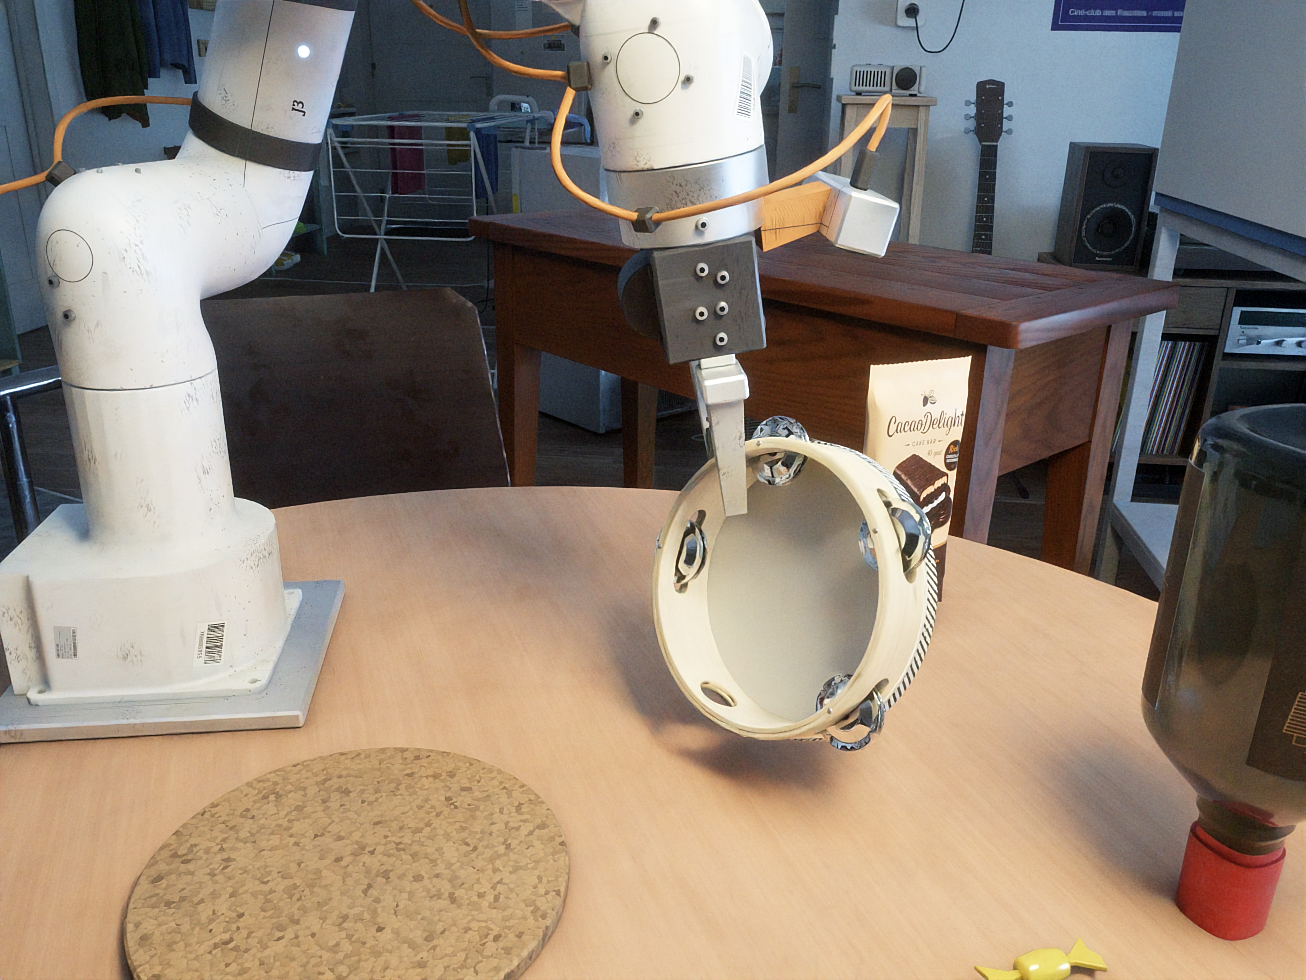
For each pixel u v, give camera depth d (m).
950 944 0.462
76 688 0.604
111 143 4.971
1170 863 0.513
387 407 1.265
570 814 0.539
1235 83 1.797
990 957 0.456
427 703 0.631
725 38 0.462
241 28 0.622
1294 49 1.594
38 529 0.643
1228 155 1.809
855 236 0.491
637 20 0.458
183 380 0.586
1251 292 3.028
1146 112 3.074
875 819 0.539
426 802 0.530
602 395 3.387
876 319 1.609
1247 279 2.757
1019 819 0.541
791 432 0.555
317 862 0.488
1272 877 0.459
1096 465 1.854
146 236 0.554
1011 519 2.858
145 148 5.244
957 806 0.550
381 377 1.256
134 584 0.587
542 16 6.798
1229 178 1.799
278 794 0.533
